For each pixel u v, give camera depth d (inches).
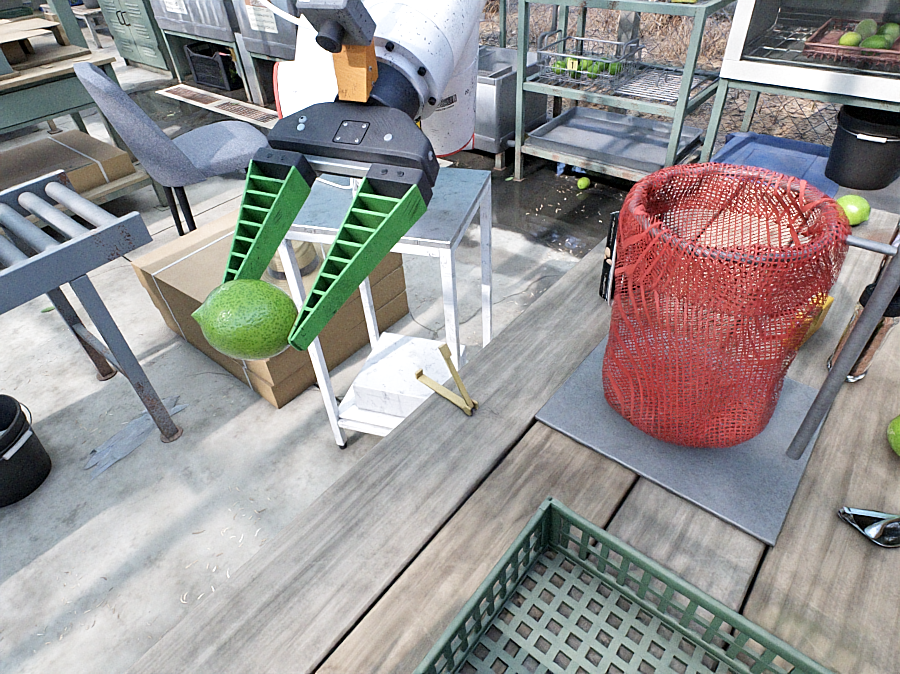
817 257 17.18
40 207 59.72
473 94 20.33
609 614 19.19
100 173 109.93
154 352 82.32
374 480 23.97
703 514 21.92
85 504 62.59
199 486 63.63
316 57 20.19
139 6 184.05
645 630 18.59
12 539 59.69
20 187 62.67
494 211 109.78
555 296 33.33
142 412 73.06
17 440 60.76
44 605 53.97
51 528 60.46
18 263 49.99
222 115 163.74
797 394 26.05
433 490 23.43
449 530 22.00
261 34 149.45
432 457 24.74
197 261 77.27
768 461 23.32
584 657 18.14
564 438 25.17
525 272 93.07
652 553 20.82
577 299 32.98
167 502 62.21
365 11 13.35
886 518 20.82
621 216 20.28
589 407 26.17
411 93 15.48
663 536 21.31
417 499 23.14
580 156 108.44
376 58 15.10
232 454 66.91
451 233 43.64
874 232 36.81
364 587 20.42
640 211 19.37
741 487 22.45
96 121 165.83
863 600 19.15
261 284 12.82
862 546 20.61
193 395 74.97
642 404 23.11
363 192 14.22
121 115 80.44
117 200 123.08
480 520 22.26
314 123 15.23
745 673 17.30
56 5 115.48
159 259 78.23
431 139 21.32
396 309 83.60
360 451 66.22
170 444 68.63
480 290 89.84
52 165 109.02
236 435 69.17
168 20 175.20
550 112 150.81
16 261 51.42
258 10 144.76
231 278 14.29
